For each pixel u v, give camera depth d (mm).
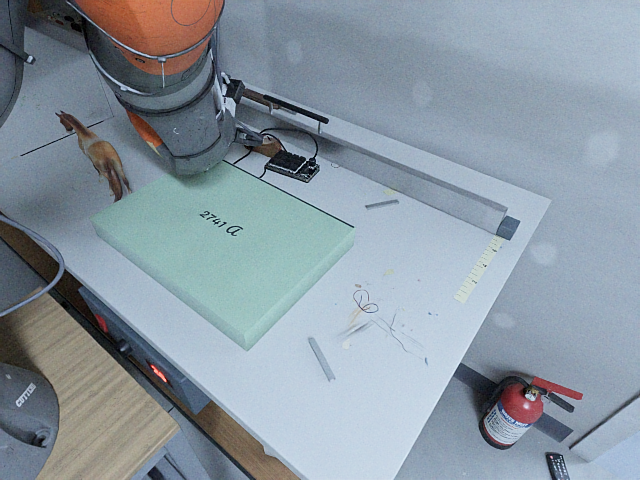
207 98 551
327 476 515
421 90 989
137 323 672
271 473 1110
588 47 741
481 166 1002
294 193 922
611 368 1095
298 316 686
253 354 635
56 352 655
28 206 878
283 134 1062
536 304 1131
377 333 665
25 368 635
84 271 750
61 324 692
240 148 1051
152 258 708
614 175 831
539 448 1370
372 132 1117
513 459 1344
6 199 893
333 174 976
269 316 643
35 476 523
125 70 405
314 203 898
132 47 334
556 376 1233
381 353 639
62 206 879
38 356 649
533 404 1190
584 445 1306
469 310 699
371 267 766
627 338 1017
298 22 1100
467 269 766
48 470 534
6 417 506
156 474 1165
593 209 894
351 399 586
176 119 540
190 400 683
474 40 853
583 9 716
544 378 1269
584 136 826
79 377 625
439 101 976
